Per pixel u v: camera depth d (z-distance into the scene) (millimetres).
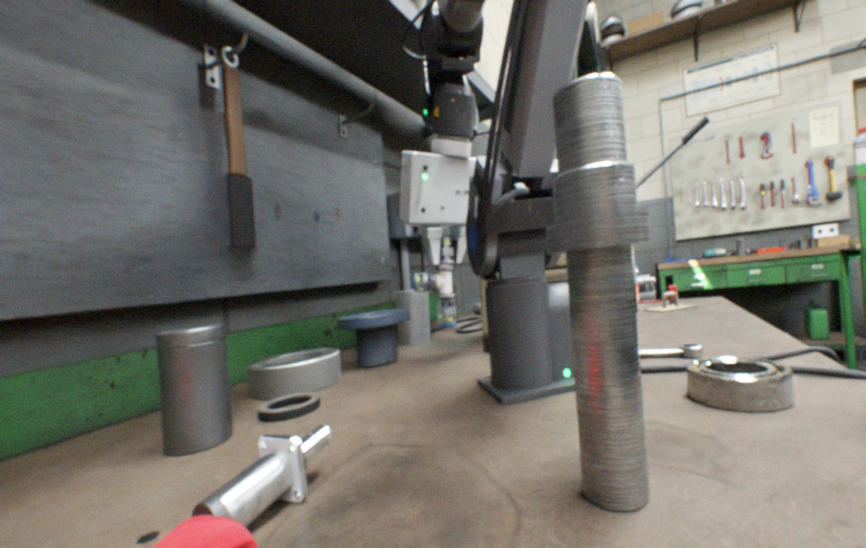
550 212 364
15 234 358
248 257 567
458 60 520
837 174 3675
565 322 384
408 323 728
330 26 643
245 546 168
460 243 588
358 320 549
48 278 376
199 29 524
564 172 192
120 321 450
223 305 560
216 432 330
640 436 188
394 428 324
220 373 337
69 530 225
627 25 4468
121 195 433
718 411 286
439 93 529
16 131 363
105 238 418
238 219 507
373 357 572
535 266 379
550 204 361
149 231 455
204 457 309
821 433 238
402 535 187
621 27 4189
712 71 4117
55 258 381
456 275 1253
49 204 380
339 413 380
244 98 578
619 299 185
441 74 558
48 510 251
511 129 331
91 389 414
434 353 625
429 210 545
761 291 3987
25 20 373
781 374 279
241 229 510
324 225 706
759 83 3945
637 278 683
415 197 530
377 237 844
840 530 159
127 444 360
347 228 760
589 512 188
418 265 1048
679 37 4158
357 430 329
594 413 190
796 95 3825
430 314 1064
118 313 449
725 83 4070
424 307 739
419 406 373
